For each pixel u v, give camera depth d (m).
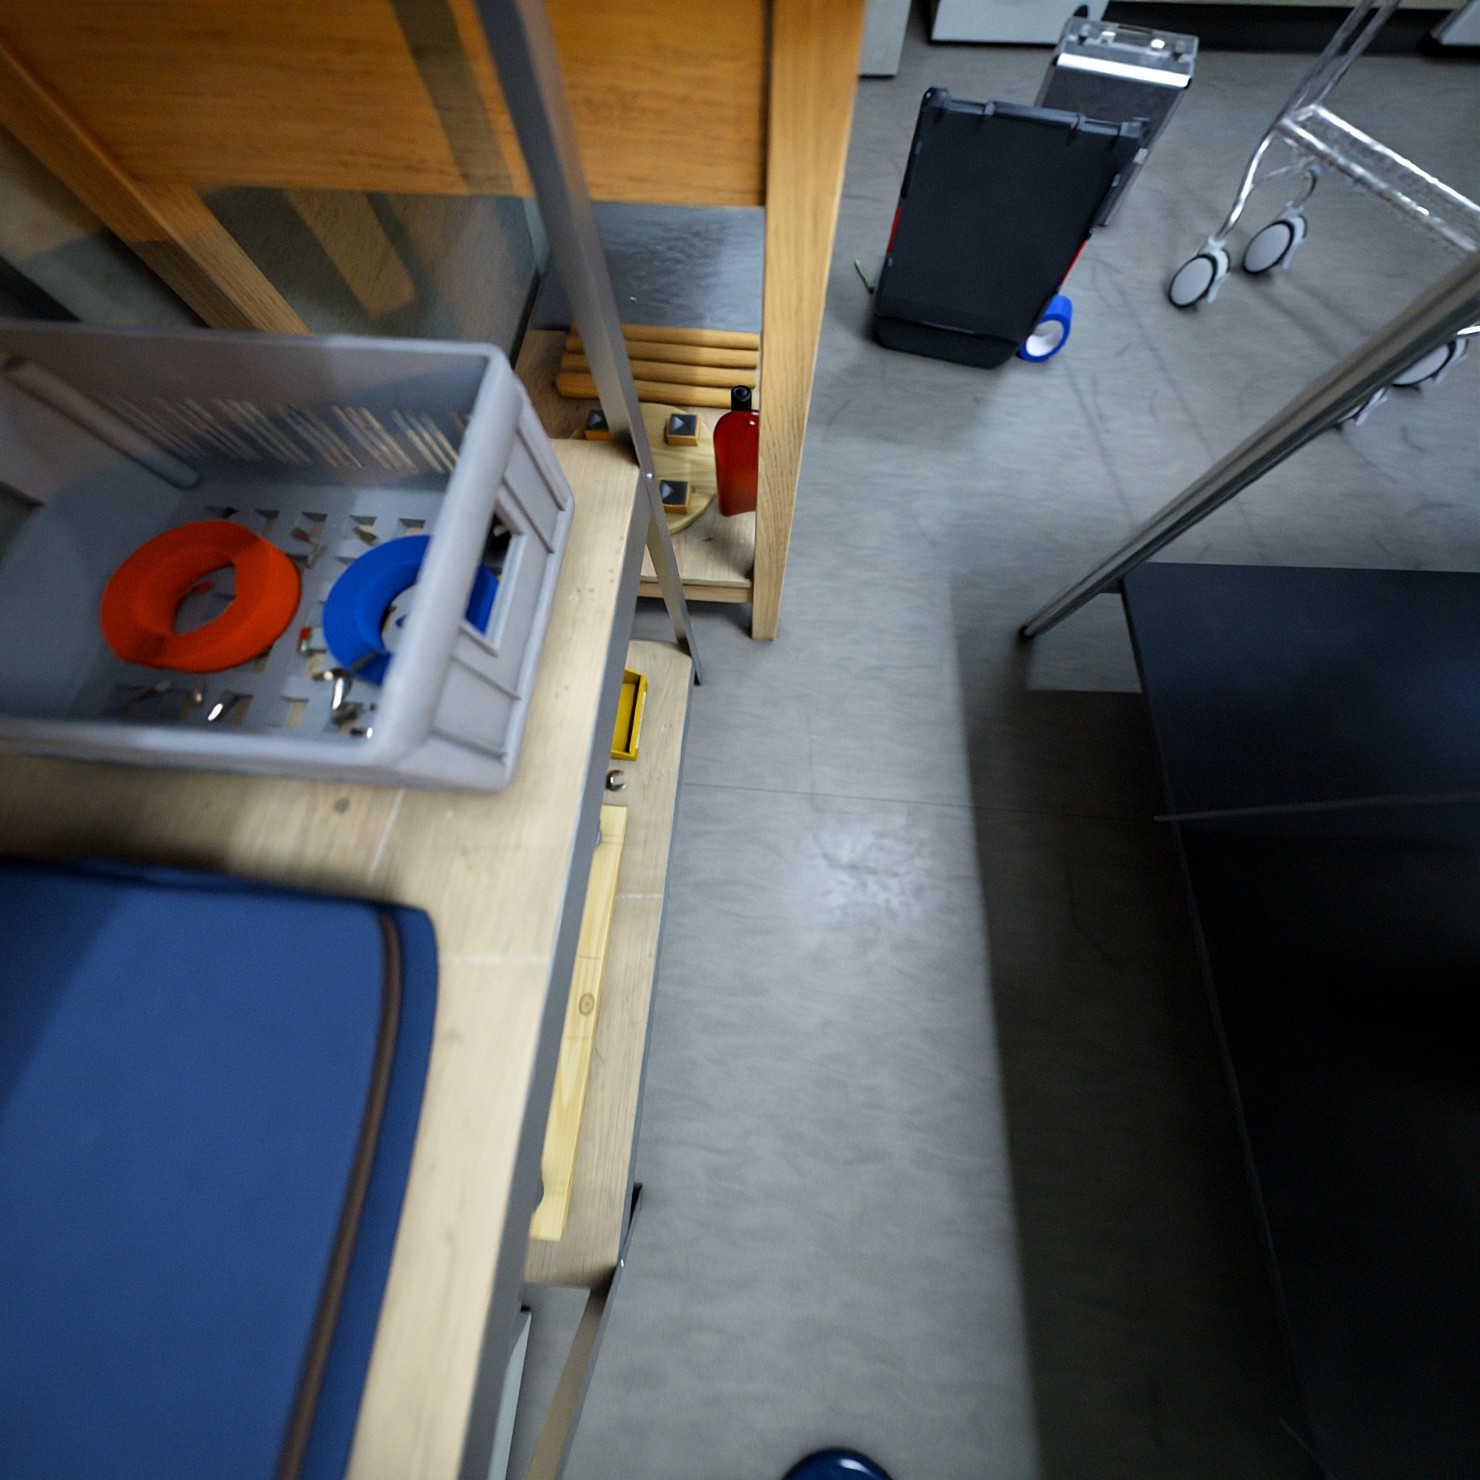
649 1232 0.696
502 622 0.289
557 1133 0.596
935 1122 0.733
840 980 0.792
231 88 0.294
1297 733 0.673
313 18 0.265
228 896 0.222
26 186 0.344
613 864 0.691
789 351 0.411
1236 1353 0.653
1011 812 0.870
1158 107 1.138
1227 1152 0.719
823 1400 0.642
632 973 0.671
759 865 0.847
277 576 0.342
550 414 0.889
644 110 0.288
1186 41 1.138
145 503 0.368
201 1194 0.180
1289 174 1.046
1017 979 0.790
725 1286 0.678
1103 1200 0.703
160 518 0.378
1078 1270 0.680
